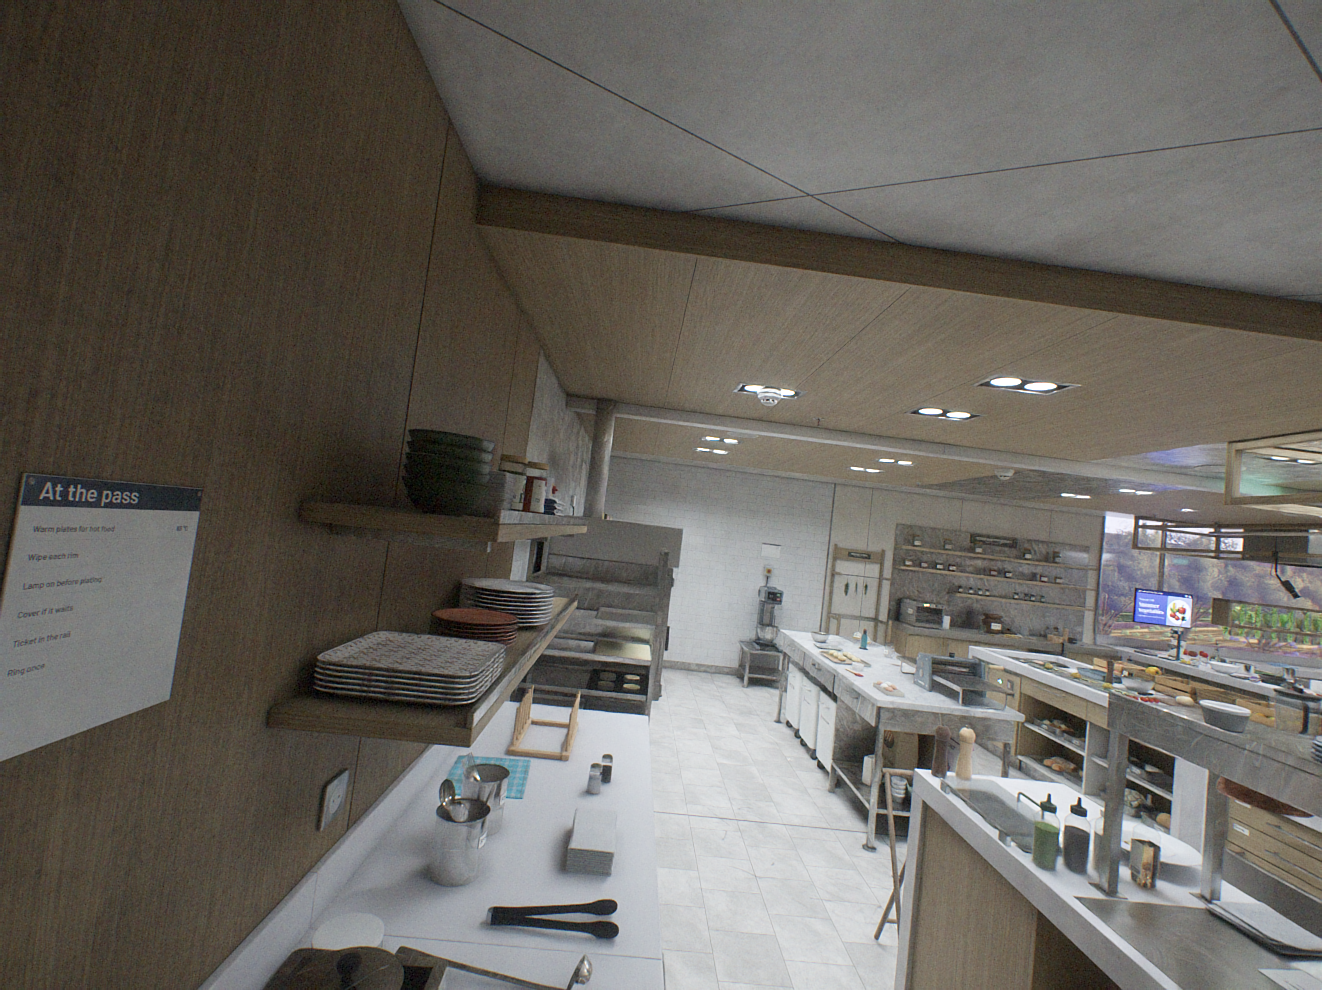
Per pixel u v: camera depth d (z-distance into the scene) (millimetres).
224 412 744
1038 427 3086
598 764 1794
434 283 1367
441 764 1837
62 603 557
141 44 573
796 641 5319
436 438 1073
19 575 515
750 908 2825
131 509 620
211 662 775
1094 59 996
